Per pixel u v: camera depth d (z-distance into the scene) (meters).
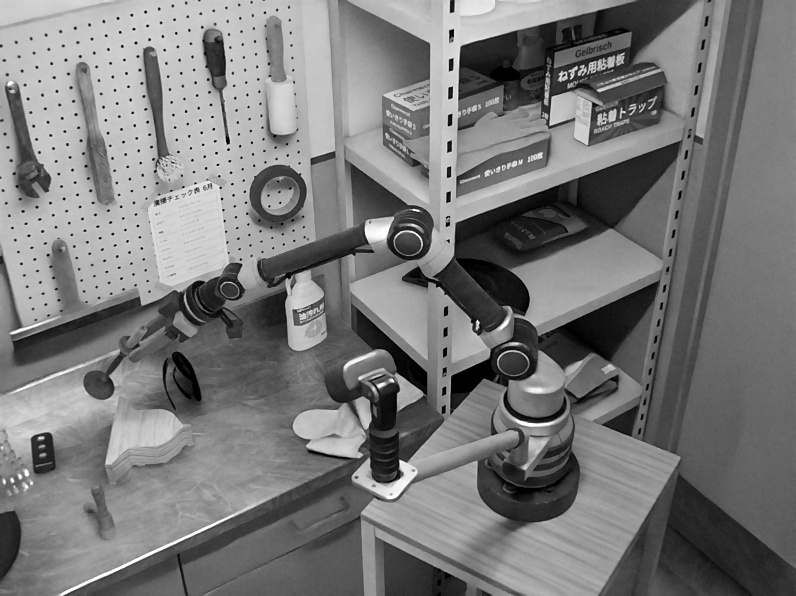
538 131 1.915
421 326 2.127
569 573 1.573
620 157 2.022
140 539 1.685
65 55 1.634
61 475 1.811
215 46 1.736
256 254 2.059
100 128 1.732
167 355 2.056
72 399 1.971
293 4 1.834
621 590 2.619
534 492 1.659
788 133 2.029
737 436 2.448
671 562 2.689
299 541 1.900
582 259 2.335
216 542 1.769
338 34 1.900
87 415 1.947
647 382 2.495
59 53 1.626
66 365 1.954
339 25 1.890
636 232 2.400
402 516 1.679
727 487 2.538
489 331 1.537
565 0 1.741
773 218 2.137
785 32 1.953
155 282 1.950
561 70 2.025
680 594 2.602
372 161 1.974
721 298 2.348
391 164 1.963
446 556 1.608
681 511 2.730
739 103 2.086
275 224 2.051
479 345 2.071
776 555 2.456
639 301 2.472
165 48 1.731
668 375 2.470
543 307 2.179
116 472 1.787
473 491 1.725
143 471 1.820
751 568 2.552
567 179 1.959
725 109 2.087
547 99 2.059
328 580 2.011
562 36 2.144
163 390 2.009
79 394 1.975
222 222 1.970
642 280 2.275
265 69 1.866
